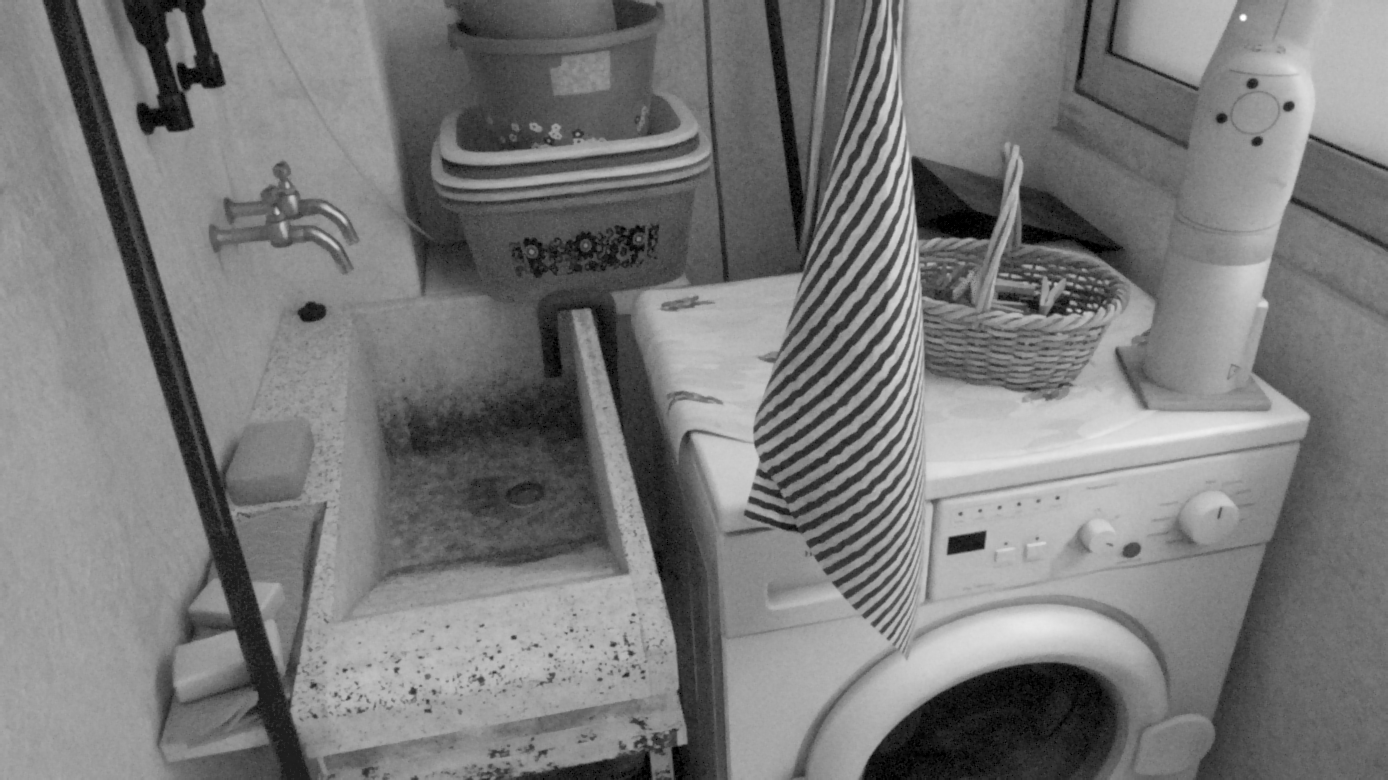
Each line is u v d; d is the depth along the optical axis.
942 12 1.430
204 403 1.087
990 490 0.998
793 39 1.640
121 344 0.891
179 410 0.784
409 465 1.618
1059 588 1.086
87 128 0.741
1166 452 1.008
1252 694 1.262
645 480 2.009
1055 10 1.461
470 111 1.540
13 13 0.776
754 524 0.952
